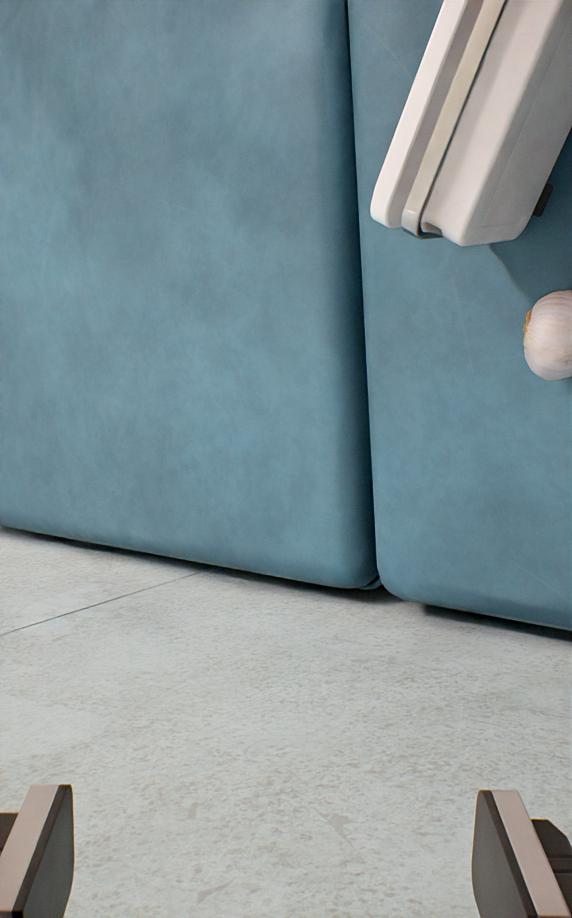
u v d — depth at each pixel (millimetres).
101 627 829
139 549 1005
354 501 810
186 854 473
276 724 614
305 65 761
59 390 1039
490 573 718
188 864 464
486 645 729
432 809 500
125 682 700
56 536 1188
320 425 806
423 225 582
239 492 881
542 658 696
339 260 780
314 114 765
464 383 708
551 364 604
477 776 532
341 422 800
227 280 850
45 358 1047
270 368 832
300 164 777
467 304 696
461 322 702
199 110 840
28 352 1066
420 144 565
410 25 692
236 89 809
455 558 737
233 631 797
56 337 1028
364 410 805
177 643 776
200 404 897
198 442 907
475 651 718
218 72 819
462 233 579
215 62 820
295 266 796
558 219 642
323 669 702
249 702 651
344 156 772
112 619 849
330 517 816
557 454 668
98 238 957
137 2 870
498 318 682
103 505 1019
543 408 670
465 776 533
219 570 987
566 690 638
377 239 739
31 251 1033
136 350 945
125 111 903
